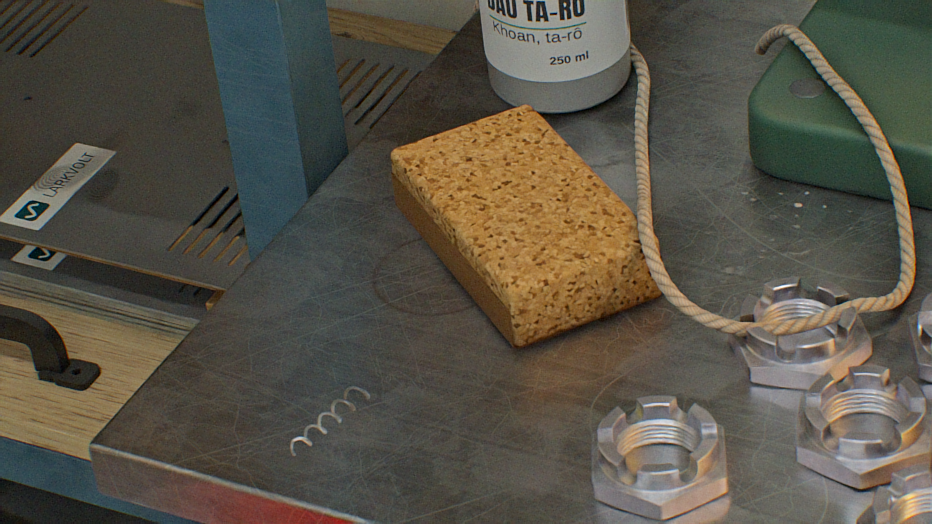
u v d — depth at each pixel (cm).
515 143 106.7
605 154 110.6
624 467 93.2
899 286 100.9
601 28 111.0
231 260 137.3
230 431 98.8
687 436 95.1
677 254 104.8
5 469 138.1
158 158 145.1
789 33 110.3
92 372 137.1
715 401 97.6
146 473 98.3
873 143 104.2
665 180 108.8
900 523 91.4
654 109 112.9
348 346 102.2
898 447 92.9
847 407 95.9
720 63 115.2
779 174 107.7
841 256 103.7
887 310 100.9
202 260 137.4
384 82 149.0
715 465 93.5
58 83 152.0
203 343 103.1
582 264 100.1
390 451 97.1
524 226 102.3
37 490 176.2
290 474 96.6
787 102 107.1
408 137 113.0
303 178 115.1
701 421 94.1
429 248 106.6
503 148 106.6
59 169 145.1
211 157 144.7
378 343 102.1
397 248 106.8
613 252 100.5
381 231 107.8
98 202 142.3
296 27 111.7
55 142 147.3
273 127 114.1
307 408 99.5
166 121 147.9
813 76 108.4
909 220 103.0
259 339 103.0
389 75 149.5
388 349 101.8
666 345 100.4
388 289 104.8
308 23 112.5
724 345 100.1
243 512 97.1
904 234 102.7
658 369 99.4
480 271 101.6
